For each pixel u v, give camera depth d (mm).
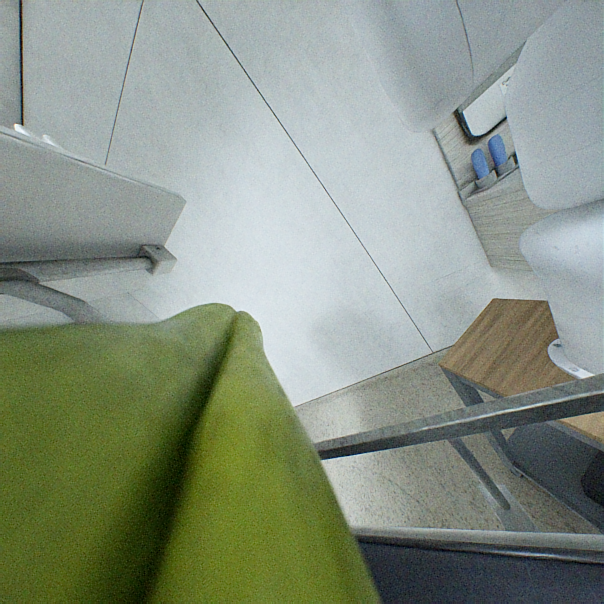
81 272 185
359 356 1075
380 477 733
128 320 1312
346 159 628
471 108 493
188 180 757
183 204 251
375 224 714
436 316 860
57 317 1172
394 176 627
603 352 193
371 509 673
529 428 489
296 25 497
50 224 154
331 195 692
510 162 505
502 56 87
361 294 874
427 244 715
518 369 280
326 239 777
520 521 151
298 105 581
